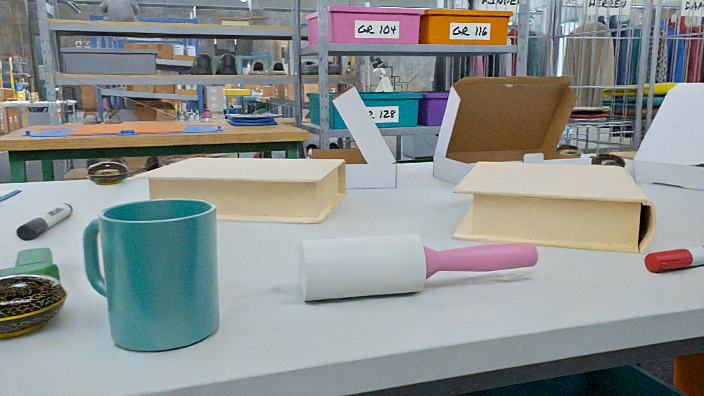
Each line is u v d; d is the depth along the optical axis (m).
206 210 0.465
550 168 0.868
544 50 3.891
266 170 0.866
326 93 2.518
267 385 0.396
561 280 0.570
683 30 4.265
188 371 0.396
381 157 1.049
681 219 0.814
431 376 0.434
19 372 0.398
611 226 0.669
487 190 0.699
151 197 0.847
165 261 0.410
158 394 0.374
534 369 0.526
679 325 0.501
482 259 0.540
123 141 2.305
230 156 4.467
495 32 2.748
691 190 1.022
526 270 0.600
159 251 0.407
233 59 3.297
